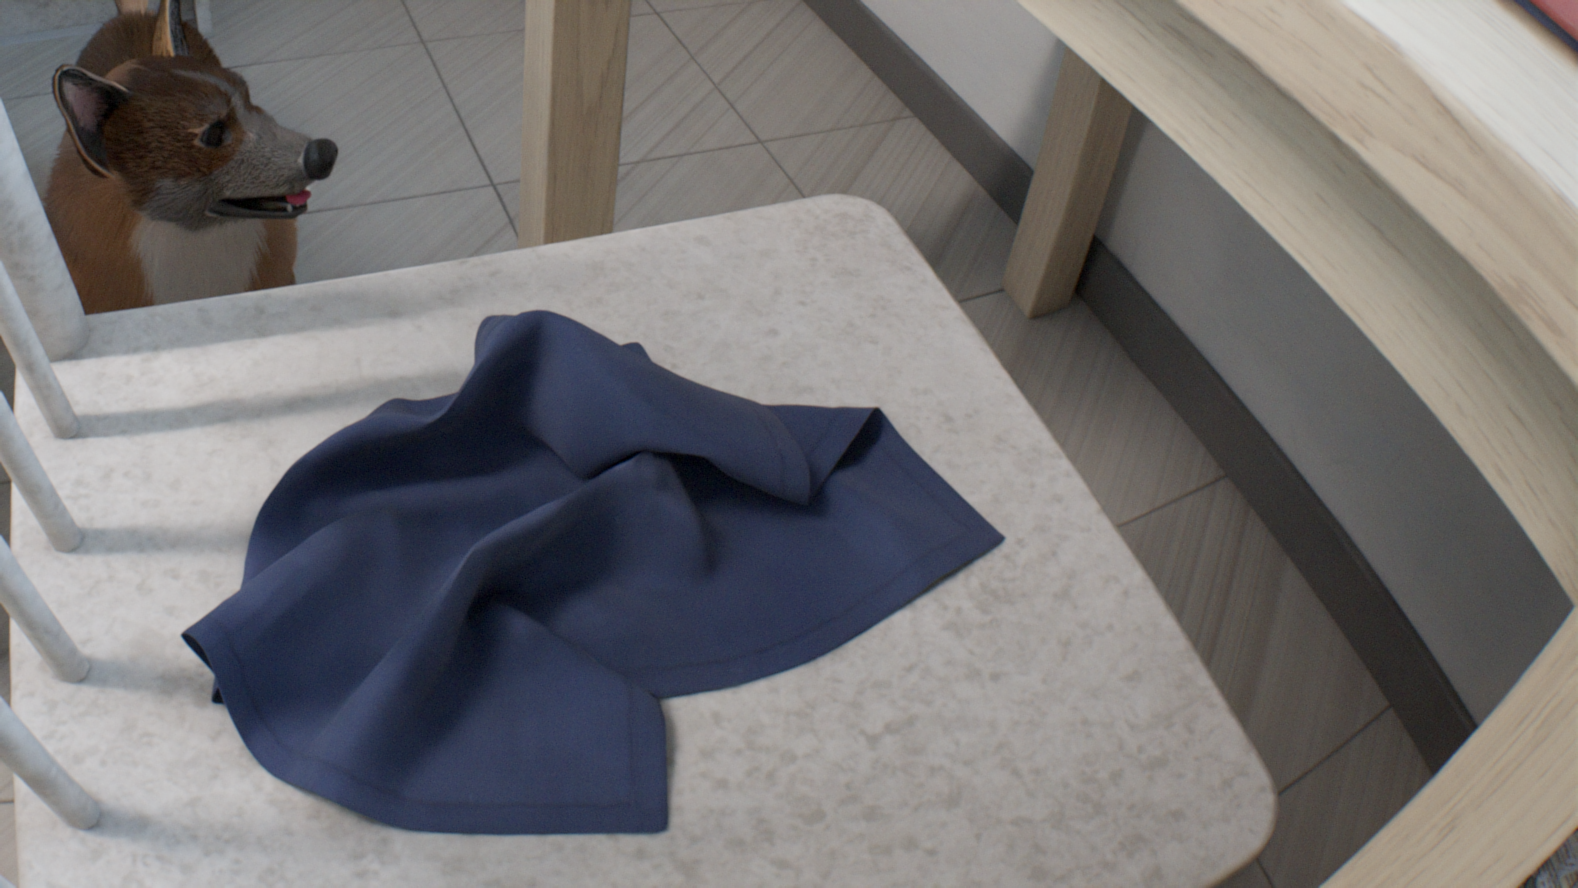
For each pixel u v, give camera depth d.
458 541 0.470
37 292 0.535
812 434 0.492
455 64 1.673
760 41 1.720
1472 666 0.651
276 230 1.055
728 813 0.365
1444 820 0.183
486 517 0.480
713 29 1.748
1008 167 1.364
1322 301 0.893
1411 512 0.764
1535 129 0.182
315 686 0.411
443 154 1.502
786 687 0.407
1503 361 0.208
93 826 0.361
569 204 0.986
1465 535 0.692
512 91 1.617
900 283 0.592
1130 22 0.355
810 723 0.393
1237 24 0.263
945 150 1.494
